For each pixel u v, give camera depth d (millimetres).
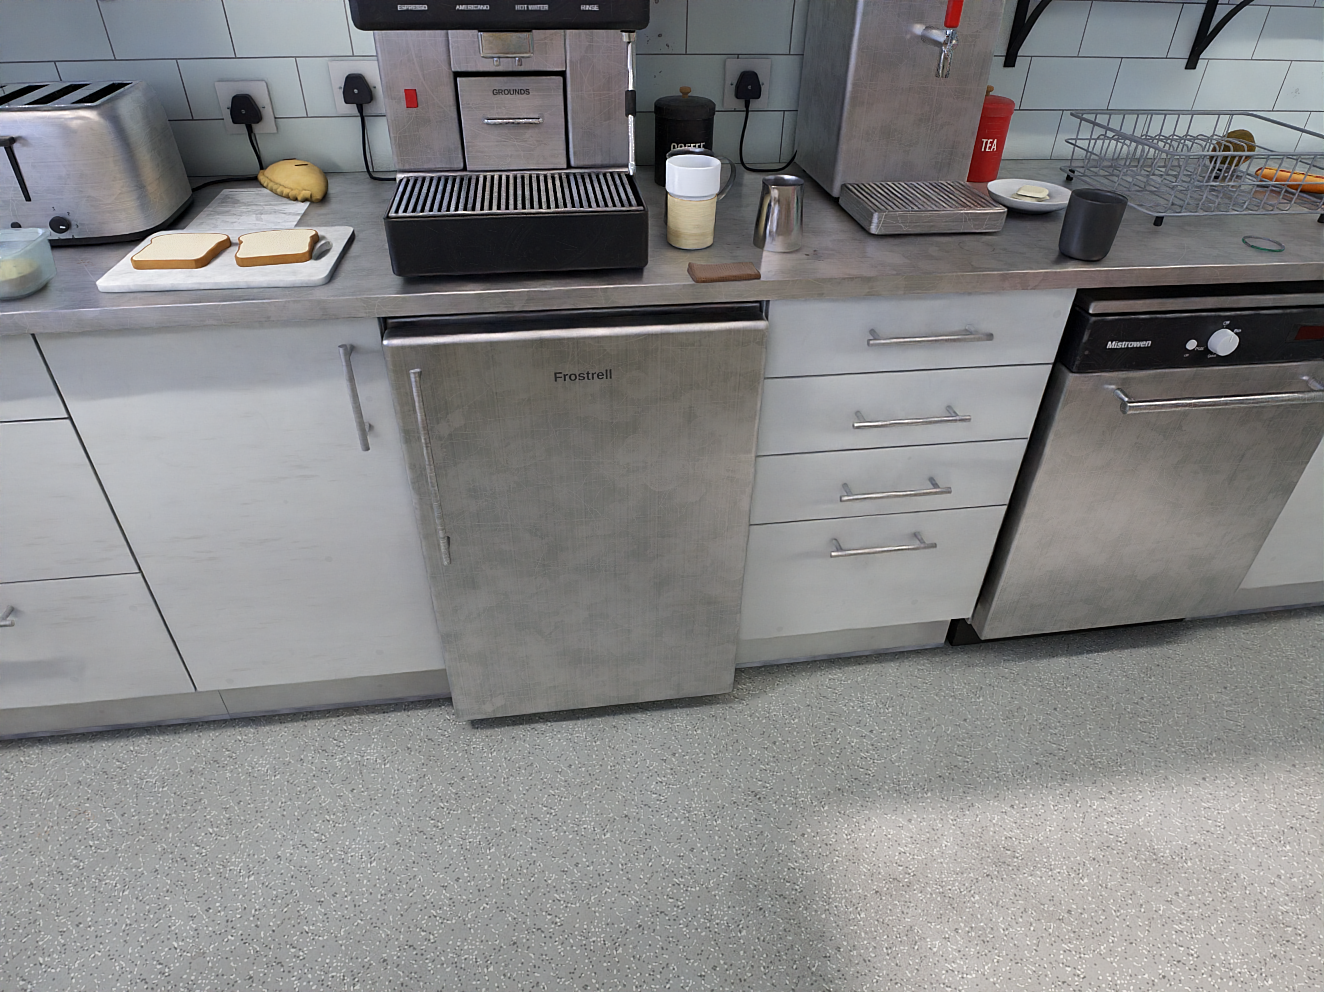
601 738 1620
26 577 1302
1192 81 1703
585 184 1258
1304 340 1373
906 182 1428
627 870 1399
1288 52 1695
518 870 1395
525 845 1432
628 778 1547
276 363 1160
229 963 1259
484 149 1211
